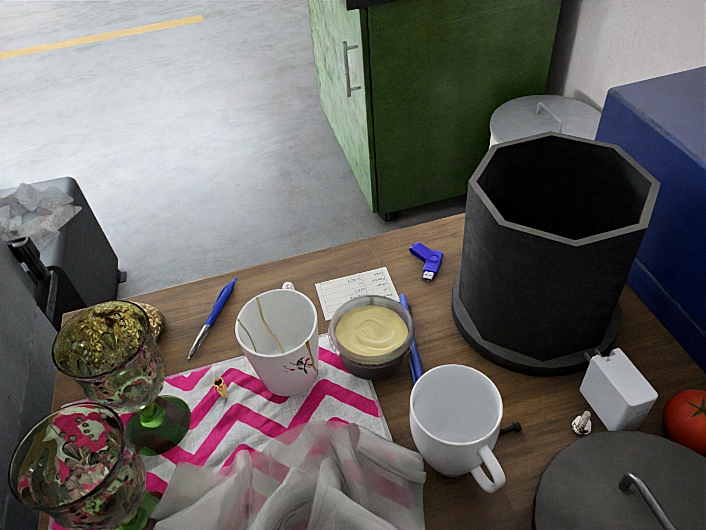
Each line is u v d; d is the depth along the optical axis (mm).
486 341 655
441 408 580
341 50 1835
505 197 670
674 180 595
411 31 1569
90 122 2747
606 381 565
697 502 503
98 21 3637
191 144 2539
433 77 1687
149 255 2046
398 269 774
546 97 1746
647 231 657
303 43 3171
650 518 497
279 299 635
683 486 513
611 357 576
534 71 1769
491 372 649
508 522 534
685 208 590
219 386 632
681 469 524
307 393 647
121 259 2044
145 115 2752
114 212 2239
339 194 2204
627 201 596
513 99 1753
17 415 685
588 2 1626
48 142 2649
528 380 638
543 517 504
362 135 1845
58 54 3330
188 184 2329
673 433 548
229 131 2589
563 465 535
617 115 658
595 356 579
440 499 554
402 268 775
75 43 3422
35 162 2538
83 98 2925
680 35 1336
